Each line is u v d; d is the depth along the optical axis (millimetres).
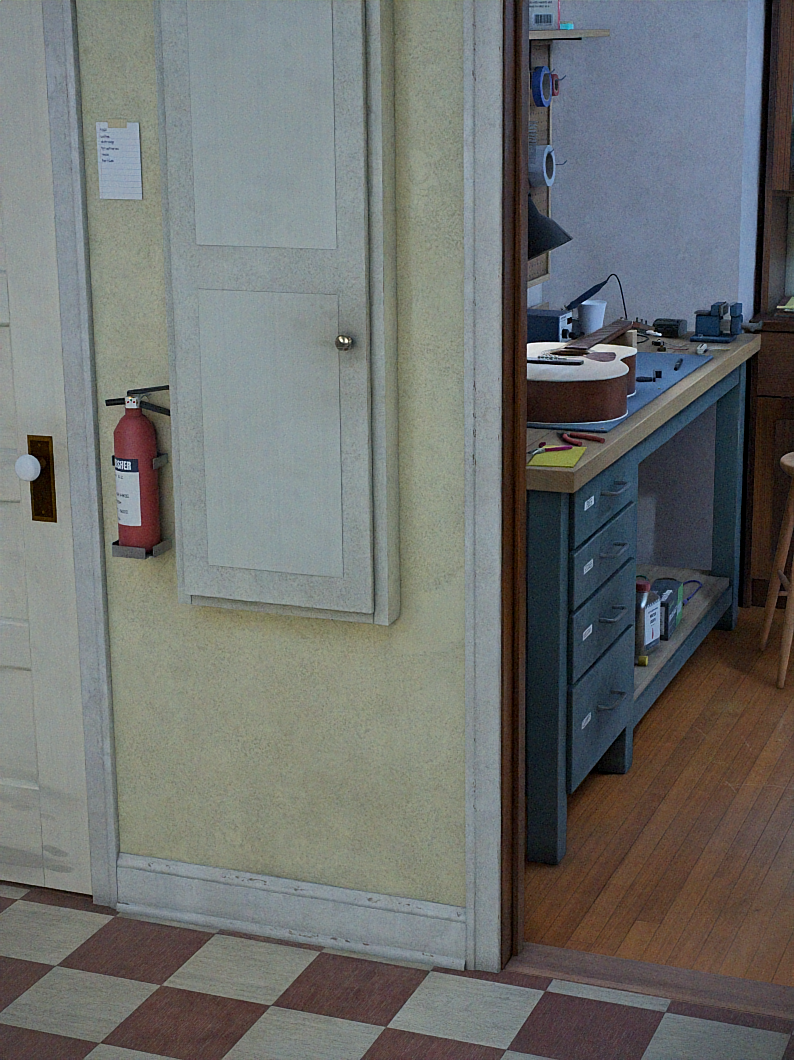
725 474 5688
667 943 3839
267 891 3873
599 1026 3525
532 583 4058
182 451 3623
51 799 4038
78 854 4046
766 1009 3571
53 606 3920
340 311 3437
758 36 5652
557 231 4669
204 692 3834
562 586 4055
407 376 3512
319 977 3717
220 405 3569
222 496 3613
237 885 3897
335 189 3384
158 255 3639
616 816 4454
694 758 4800
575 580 4096
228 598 3664
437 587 3591
